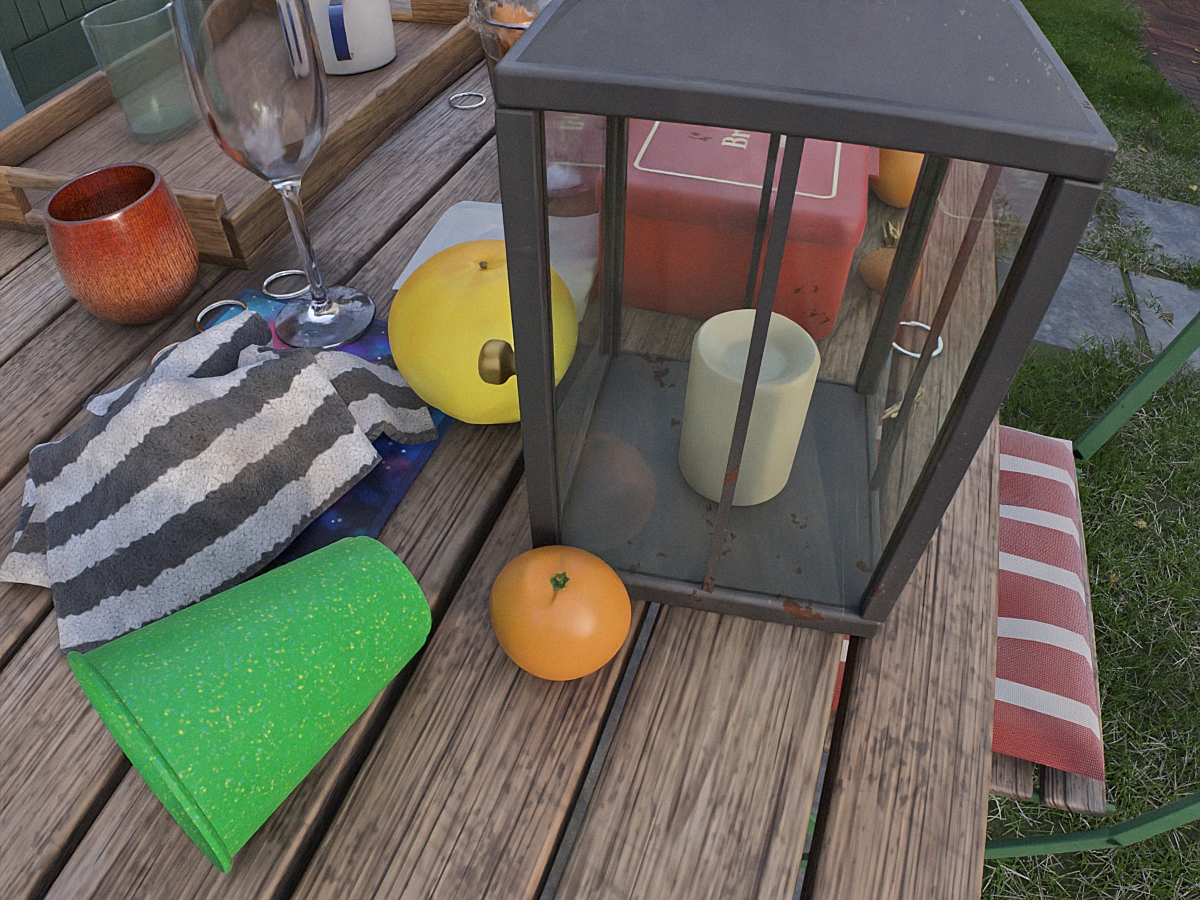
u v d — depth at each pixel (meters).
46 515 0.320
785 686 0.292
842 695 0.303
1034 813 0.937
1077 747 0.510
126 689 0.204
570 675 0.272
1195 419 1.430
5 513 0.343
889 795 0.263
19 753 0.264
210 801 0.203
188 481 0.297
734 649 0.303
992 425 0.389
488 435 0.382
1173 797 0.931
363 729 0.281
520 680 0.294
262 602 0.243
